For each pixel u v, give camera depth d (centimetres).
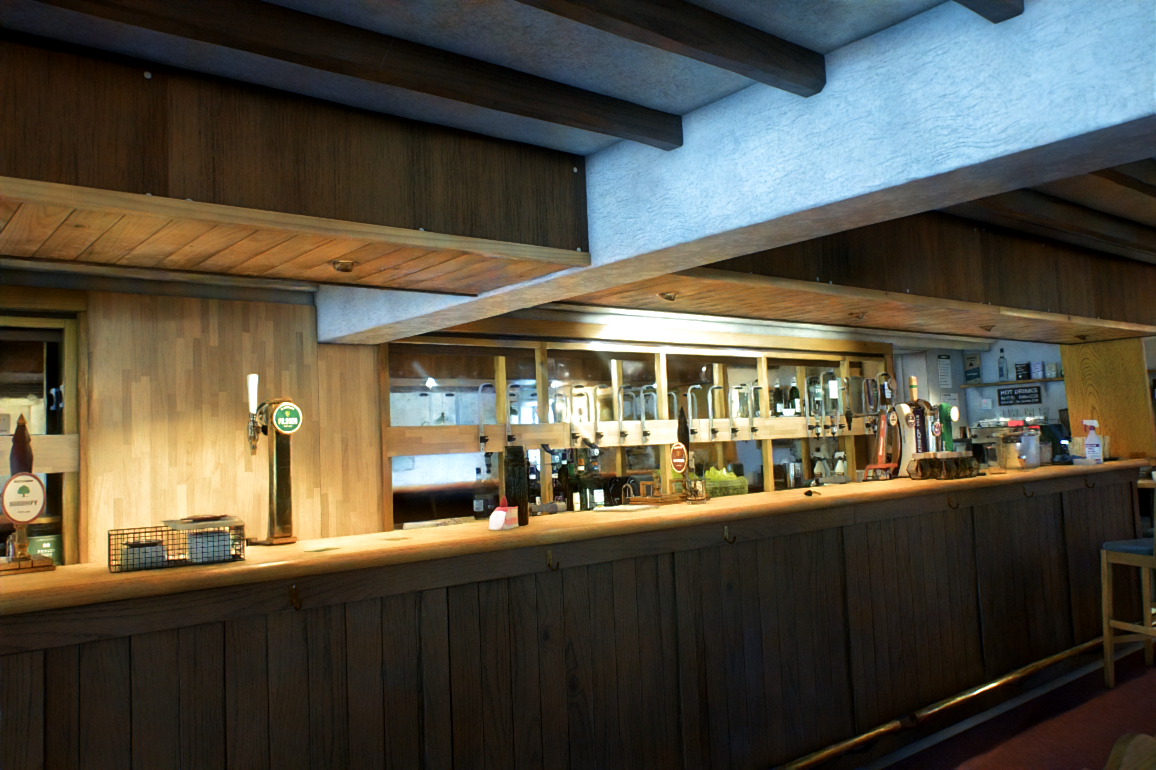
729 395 588.6
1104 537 544.5
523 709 272.0
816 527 366.1
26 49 177.9
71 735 197.4
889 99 191.2
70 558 346.5
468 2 173.0
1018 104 170.4
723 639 329.4
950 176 186.0
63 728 196.6
